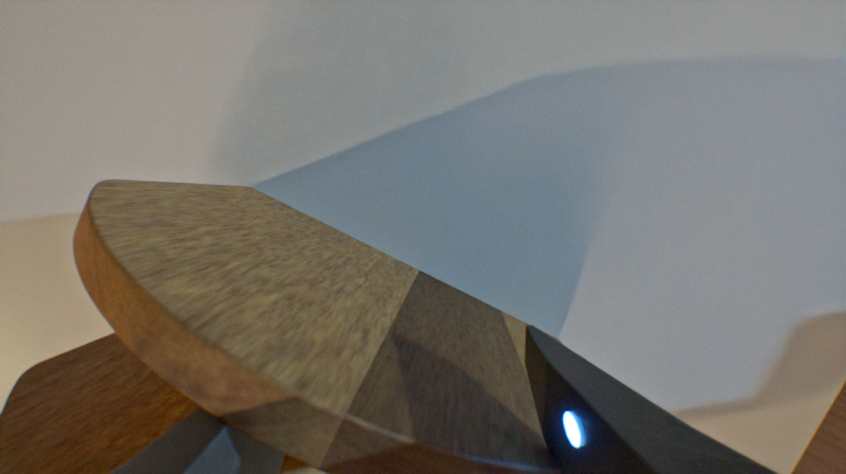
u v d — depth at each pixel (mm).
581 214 191
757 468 53
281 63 197
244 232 130
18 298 214
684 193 188
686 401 194
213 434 66
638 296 192
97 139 206
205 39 199
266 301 91
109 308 77
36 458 100
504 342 147
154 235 97
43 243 211
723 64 183
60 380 124
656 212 189
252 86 198
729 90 184
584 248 192
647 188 189
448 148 194
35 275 213
